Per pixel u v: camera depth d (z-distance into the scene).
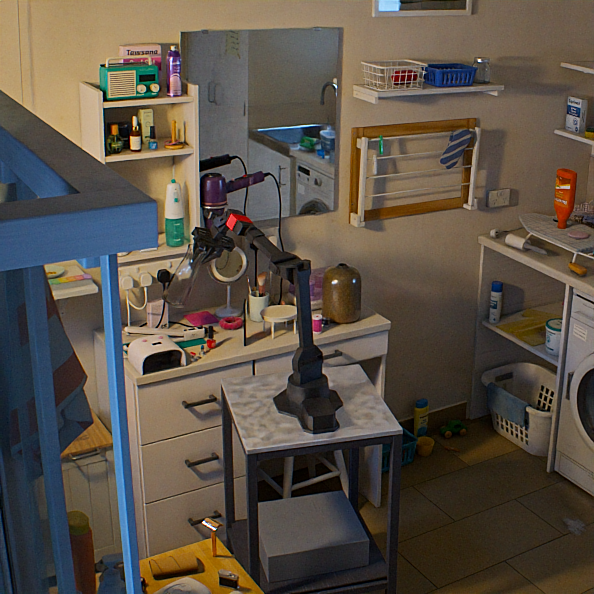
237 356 3.247
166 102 3.082
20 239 0.806
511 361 4.693
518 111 4.284
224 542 3.519
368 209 3.943
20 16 2.901
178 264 3.292
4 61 2.911
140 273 3.209
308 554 3.072
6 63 2.916
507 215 4.425
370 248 4.006
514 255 4.169
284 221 3.716
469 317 4.465
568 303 3.990
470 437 4.482
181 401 3.173
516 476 4.192
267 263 3.723
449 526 3.806
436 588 3.439
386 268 4.087
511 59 4.173
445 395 4.515
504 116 4.242
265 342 3.362
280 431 2.890
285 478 3.611
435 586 3.451
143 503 3.208
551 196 4.563
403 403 4.368
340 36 3.629
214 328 3.437
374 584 3.116
